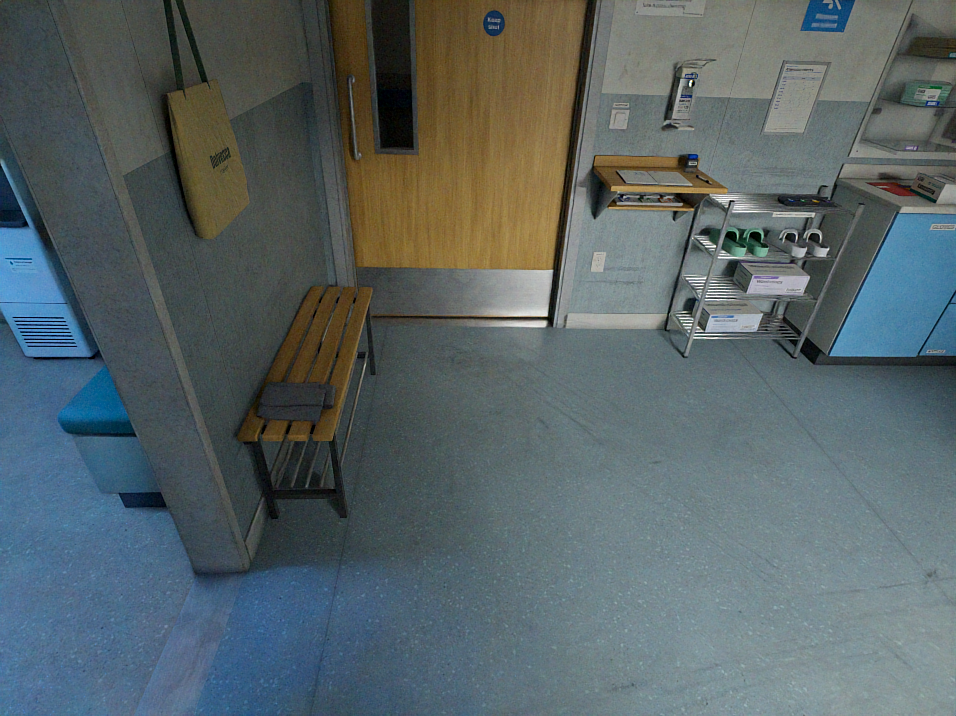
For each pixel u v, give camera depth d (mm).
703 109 2506
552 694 1454
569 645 1568
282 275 2095
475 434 2323
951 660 1578
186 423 1372
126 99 1083
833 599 1727
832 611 1692
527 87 2511
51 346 2605
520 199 2806
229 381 1593
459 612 1639
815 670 1537
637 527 1936
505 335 3036
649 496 2063
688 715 1425
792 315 3072
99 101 1000
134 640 1534
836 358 2877
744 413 2519
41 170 1014
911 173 2710
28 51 908
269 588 1683
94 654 1499
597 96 2442
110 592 1653
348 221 2799
